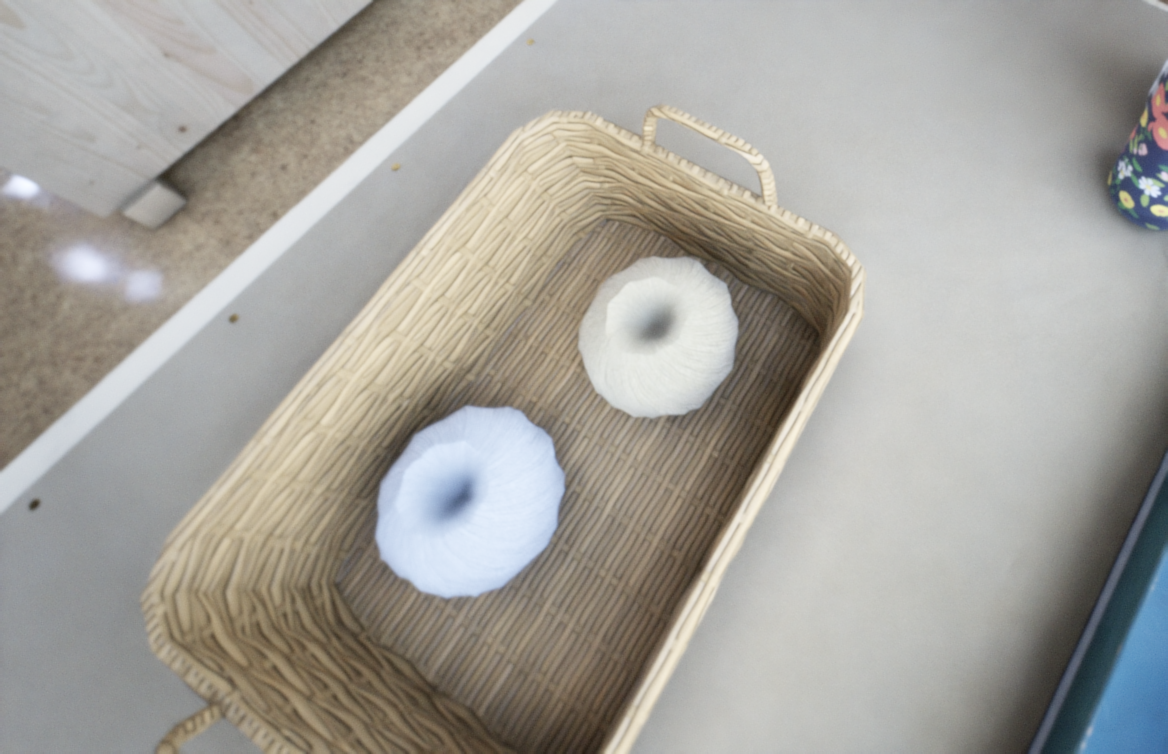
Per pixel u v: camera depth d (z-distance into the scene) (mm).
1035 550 519
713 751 472
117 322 1144
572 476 542
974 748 469
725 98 704
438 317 531
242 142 1290
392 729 429
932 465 547
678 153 677
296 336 607
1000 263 619
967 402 567
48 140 1050
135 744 483
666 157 527
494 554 460
